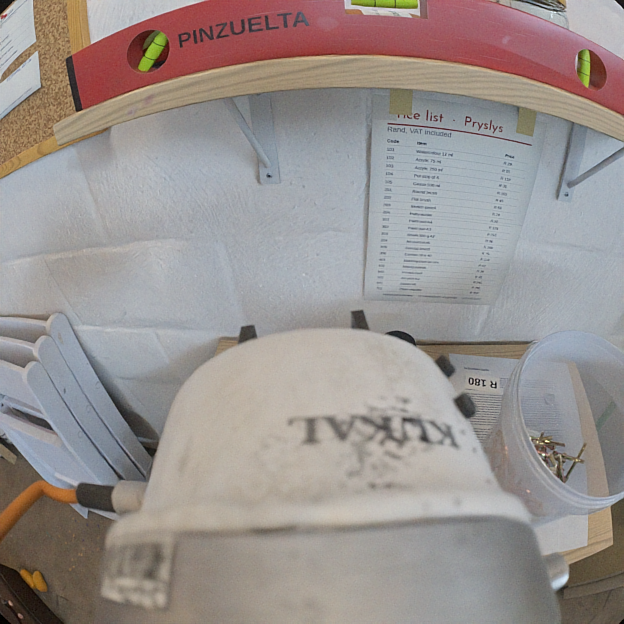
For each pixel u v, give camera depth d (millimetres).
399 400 60
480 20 129
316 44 158
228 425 57
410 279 484
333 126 347
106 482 713
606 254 401
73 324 659
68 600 705
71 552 886
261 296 543
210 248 478
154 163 386
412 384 65
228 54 163
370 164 376
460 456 51
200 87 165
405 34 147
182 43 155
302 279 510
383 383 63
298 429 53
